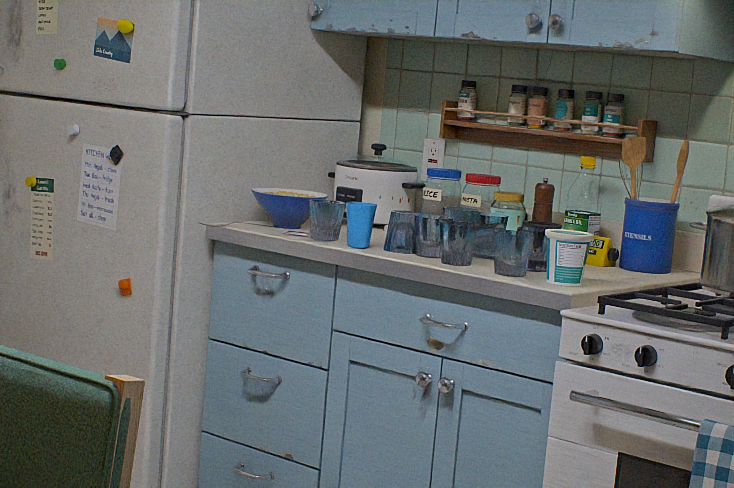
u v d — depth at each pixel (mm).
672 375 2517
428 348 2957
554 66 3427
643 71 3270
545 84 3446
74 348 3483
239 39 3361
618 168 3324
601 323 2601
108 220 3375
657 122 3252
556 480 2672
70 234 3474
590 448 2621
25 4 3557
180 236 3313
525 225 3059
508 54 3513
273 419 3261
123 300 3353
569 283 2784
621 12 2954
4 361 1732
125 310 3350
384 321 3032
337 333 3121
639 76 3277
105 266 3391
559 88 3421
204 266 3382
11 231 3633
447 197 3631
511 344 2819
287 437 3234
